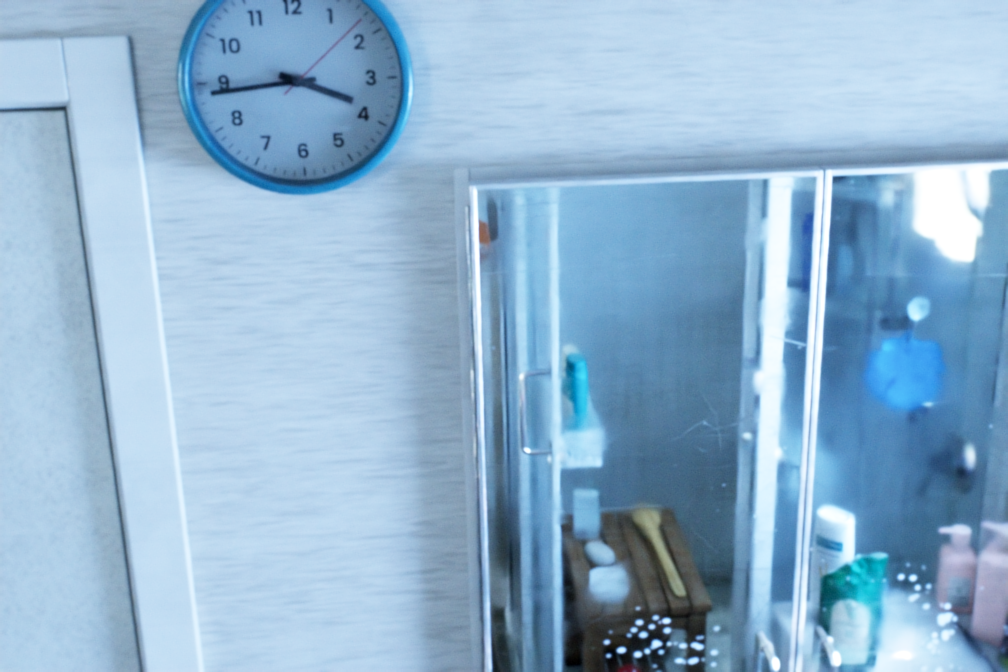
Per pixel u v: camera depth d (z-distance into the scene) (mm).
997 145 1293
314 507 1332
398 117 1176
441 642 1402
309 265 1248
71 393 1265
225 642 1370
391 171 1228
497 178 1239
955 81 1266
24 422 1269
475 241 1224
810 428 1332
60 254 1219
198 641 1355
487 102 1217
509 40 1201
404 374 1296
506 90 1216
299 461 1313
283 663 1387
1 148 1182
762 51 1233
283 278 1249
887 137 1276
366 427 1310
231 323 1257
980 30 1252
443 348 1292
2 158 1185
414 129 1217
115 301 1224
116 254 1210
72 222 1211
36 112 1175
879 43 1244
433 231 1252
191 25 1130
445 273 1267
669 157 1256
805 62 1242
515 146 1234
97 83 1158
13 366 1249
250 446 1301
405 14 1182
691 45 1223
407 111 1177
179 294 1242
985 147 1288
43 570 1322
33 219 1206
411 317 1277
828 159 1273
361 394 1297
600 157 1248
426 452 1327
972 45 1256
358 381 1292
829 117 1262
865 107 1263
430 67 1200
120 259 1212
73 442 1282
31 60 1144
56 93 1156
